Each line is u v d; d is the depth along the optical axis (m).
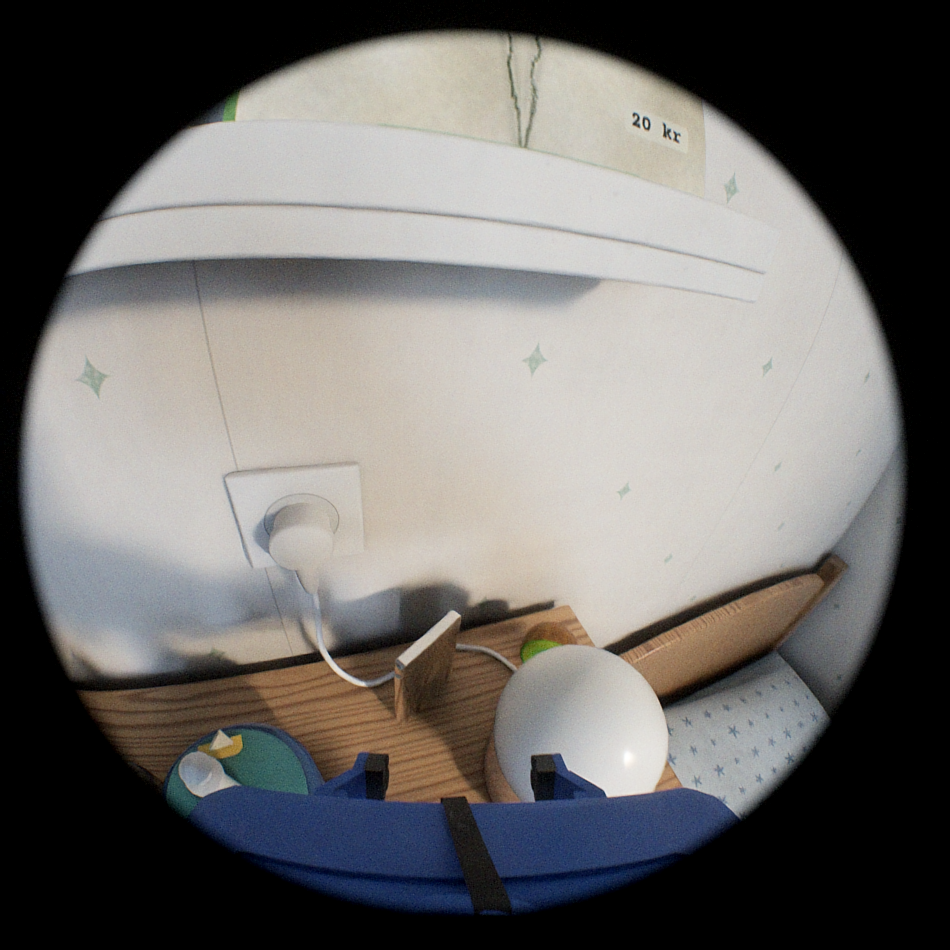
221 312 0.187
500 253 0.121
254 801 0.124
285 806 0.124
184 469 0.227
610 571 0.463
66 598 0.245
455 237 0.114
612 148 0.145
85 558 0.235
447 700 0.337
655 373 0.306
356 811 0.126
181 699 0.302
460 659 0.372
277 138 0.086
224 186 0.088
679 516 0.445
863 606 0.715
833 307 0.333
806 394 0.398
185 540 0.255
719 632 0.633
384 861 0.103
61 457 0.194
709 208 0.132
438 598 0.383
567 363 0.274
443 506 0.314
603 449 0.336
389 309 0.215
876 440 0.559
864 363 0.411
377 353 0.227
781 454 0.450
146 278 0.166
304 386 0.224
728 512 0.484
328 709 0.318
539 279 0.232
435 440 0.275
